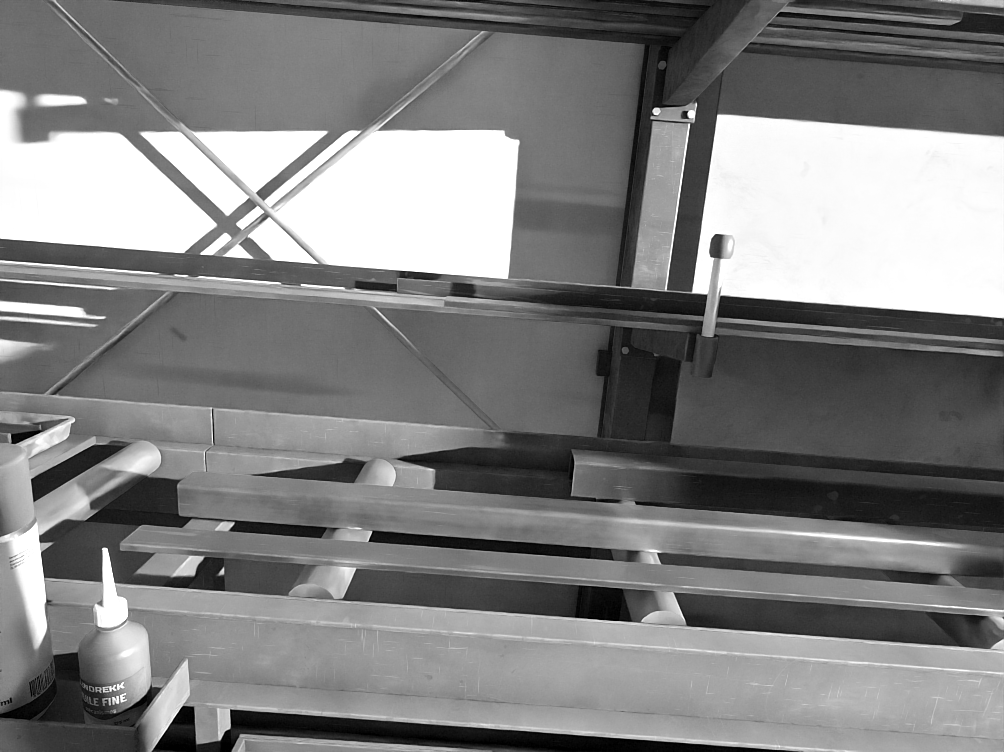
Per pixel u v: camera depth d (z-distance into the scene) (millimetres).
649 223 1325
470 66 1389
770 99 1291
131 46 1388
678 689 613
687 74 1080
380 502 693
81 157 1449
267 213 1398
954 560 701
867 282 1369
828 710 617
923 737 617
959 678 606
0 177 1462
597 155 1433
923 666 569
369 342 1550
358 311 1531
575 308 982
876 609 1540
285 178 1455
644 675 610
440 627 570
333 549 646
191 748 1267
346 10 1162
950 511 830
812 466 933
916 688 610
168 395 1592
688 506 923
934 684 608
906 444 1448
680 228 1472
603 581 629
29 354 1569
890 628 1551
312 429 928
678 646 570
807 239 1351
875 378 1415
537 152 1433
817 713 618
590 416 1592
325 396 1587
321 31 1376
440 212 1470
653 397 1577
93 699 509
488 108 1411
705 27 993
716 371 1415
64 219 1485
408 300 995
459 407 1590
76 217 1483
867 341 968
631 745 1261
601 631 582
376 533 1589
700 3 969
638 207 1336
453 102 1409
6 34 1385
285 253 1498
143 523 1590
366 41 1379
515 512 694
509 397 1582
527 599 1728
